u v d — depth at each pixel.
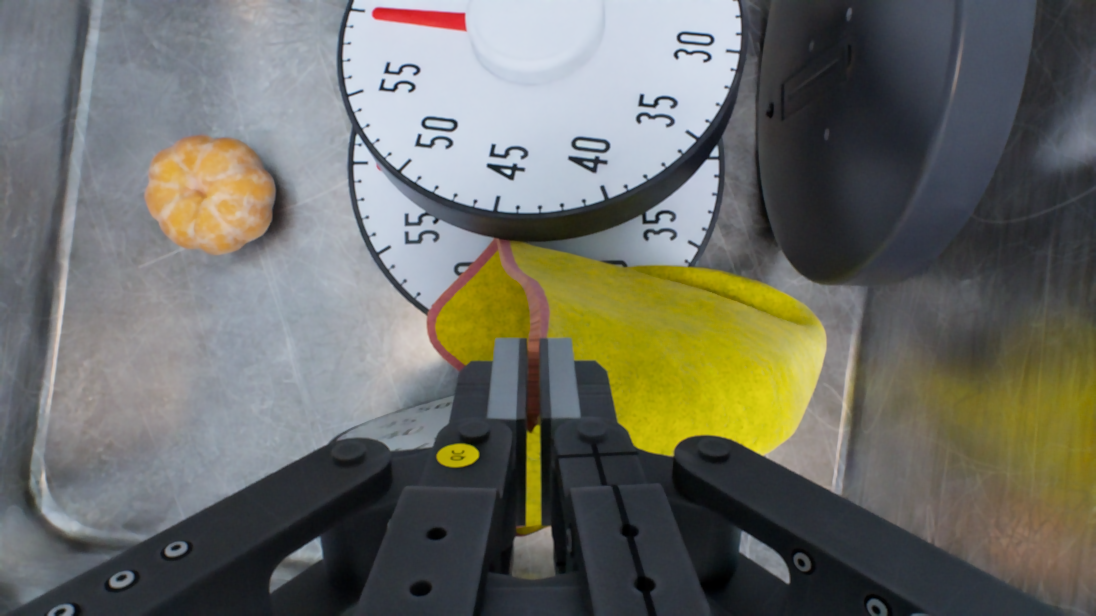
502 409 0.127
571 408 0.128
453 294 0.362
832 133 0.322
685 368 0.224
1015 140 0.313
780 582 0.115
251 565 0.092
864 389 0.415
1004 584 0.088
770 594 0.113
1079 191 0.274
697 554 0.113
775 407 0.252
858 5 0.299
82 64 0.389
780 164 0.384
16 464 0.378
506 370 0.141
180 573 0.087
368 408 0.403
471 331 0.360
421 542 0.086
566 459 0.111
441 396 0.407
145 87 0.394
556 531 0.121
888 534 0.096
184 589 0.085
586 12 0.324
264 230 0.380
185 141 0.362
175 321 0.395
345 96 0.340
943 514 0.330
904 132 0.264
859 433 0.414
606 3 0.343
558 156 0.321
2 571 0.337
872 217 0.287
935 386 0.348
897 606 0.087
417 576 0.080
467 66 0.339
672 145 0.318
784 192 0.378
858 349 0.424
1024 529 0.280
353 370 0.403
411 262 0.366
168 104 0.395
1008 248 0.309
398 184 0.334
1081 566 0.251
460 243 0.368
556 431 0.119
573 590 0.088
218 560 0.090
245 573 0.092
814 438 0.424
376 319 0.404
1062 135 0.286
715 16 0.336
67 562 0.361
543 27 0.322
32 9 0.348
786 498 0.103
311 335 0.401
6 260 0.351
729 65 0.328
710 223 0.372
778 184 0.386
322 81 0.401
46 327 0.386
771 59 0.398
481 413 0.134
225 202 0.358
